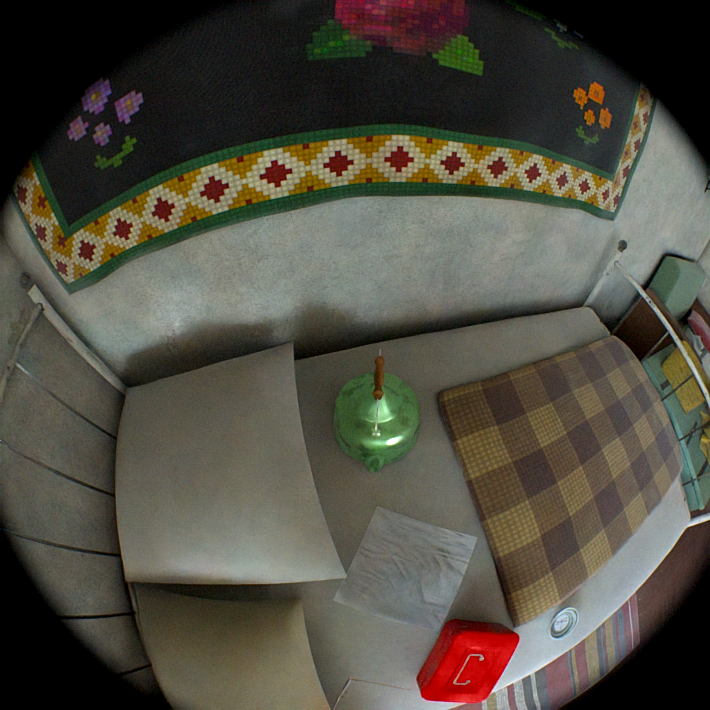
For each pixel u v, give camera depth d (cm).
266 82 25.7
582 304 108.1
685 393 61.5
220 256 54.9
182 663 21.7
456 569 47.2
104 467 56.4
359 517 55.1
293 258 61.6
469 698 21.8
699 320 95.1
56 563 21.4
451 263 73.9
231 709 16.5
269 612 36.1
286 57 22.4
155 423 49.0
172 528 37.9
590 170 46.7
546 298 97.7
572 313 89.6
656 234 71.0
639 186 49.8
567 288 94.9
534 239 70.5
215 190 40.3
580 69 19.8
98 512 46.3
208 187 39.2
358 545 51.5
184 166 33.6
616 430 60.0
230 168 37.7
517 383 70.4
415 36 21.2
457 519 53.9
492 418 64.5
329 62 25.0
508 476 56.1
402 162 45.1
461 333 83.1
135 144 24.9
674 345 86.7
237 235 52.1
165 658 21.5
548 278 87.4
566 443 59.8
